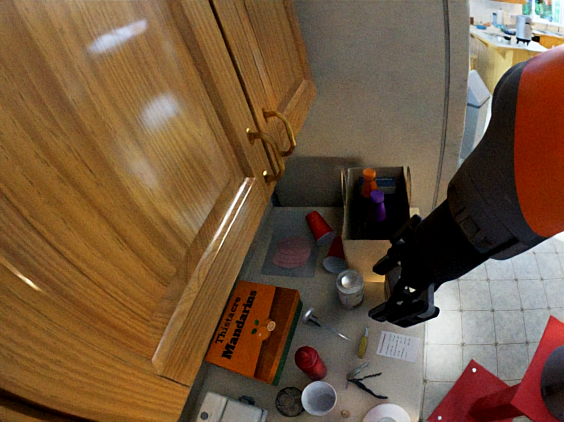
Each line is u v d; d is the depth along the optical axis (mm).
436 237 221
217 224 301
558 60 92
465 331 1275
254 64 353
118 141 168
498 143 150
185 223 241
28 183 108
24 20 83
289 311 687
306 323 744
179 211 233
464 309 1368
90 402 130
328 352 663
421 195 927
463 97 614
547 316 1081
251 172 359
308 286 831
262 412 549
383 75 657
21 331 97
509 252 166
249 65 339
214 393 585
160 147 208
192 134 245
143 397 176
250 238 357
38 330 107
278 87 442
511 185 142
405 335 627
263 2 374
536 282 1257
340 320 720
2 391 84
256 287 772
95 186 153
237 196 335
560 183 108
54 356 114
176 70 216
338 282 694
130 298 179
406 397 516
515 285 1317
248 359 619
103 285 158
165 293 217
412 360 575
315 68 702
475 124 1923
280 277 887
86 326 146
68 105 127
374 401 535
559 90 93
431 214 241
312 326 731
